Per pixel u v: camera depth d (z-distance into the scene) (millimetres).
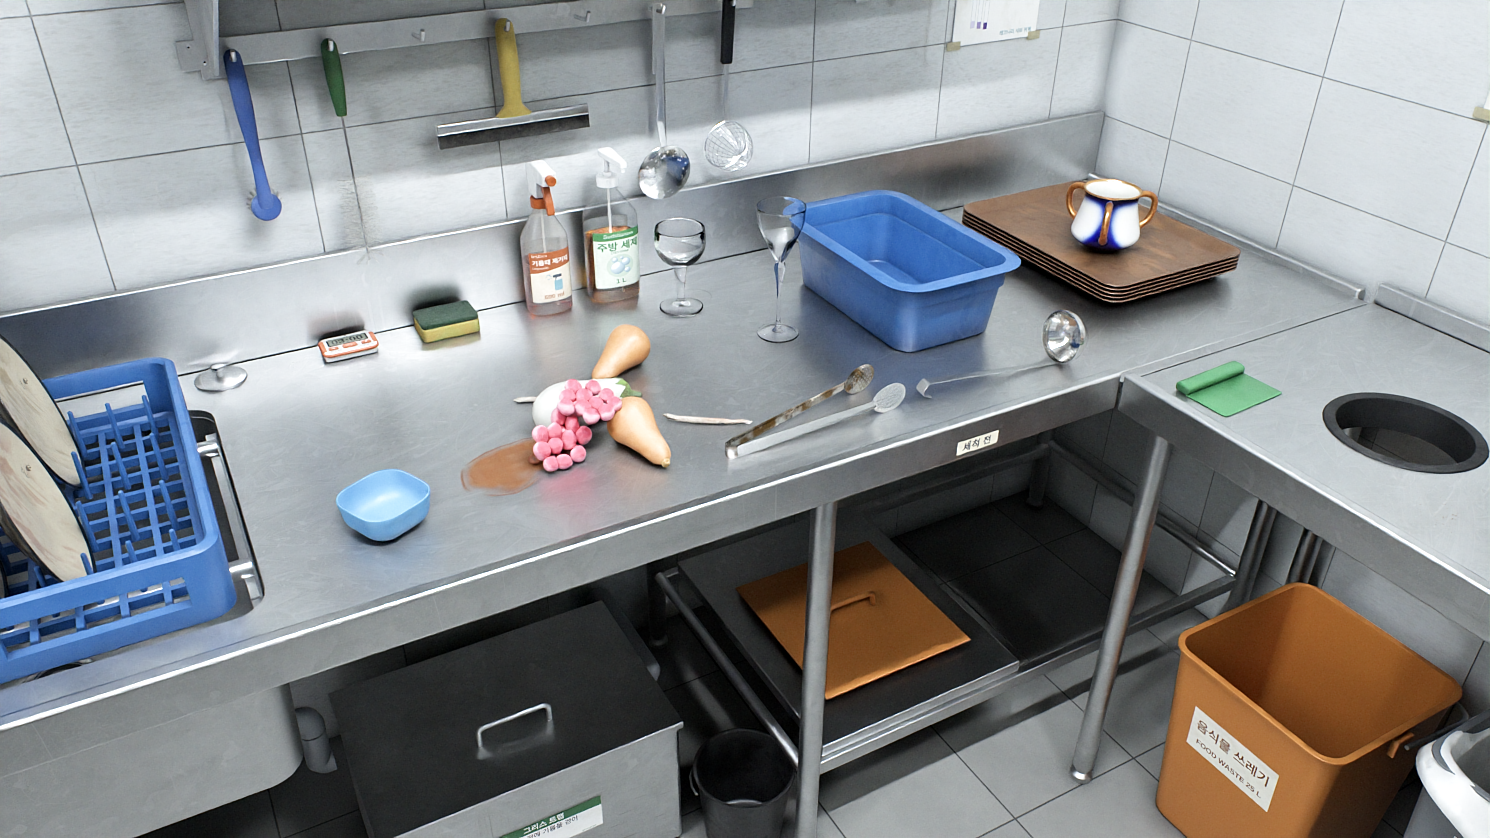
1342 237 2052
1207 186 2283
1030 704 2347
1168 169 2358
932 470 2773
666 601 2536
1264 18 2080
